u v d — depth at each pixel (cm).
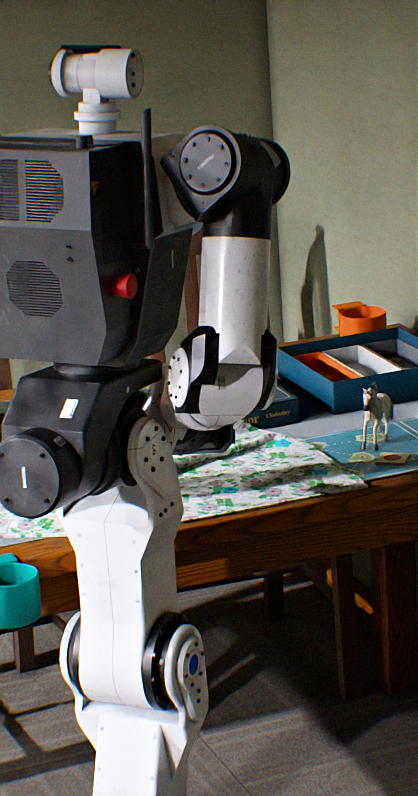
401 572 435.7
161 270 290.0
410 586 437.4
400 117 420.6
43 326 285.3
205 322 282.9
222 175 276.3
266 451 361.2
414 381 382.7
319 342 401.7
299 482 346.1
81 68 291.9
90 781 415.2
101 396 288.6
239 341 281.2
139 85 293.7
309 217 471.4
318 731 429.2
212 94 475.3
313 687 448.2
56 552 325.2
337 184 454.3
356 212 447.6
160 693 312.2
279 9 467.9
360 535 348.3
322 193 462.5
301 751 421.6
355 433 368.0
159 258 288.4
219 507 337.9
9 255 282.3
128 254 285.2
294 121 470.4
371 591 472.9
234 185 276.5
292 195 478.4
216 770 416.2
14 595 313.2
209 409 286.4
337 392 377.6
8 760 425.5
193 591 500.1
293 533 343.6
